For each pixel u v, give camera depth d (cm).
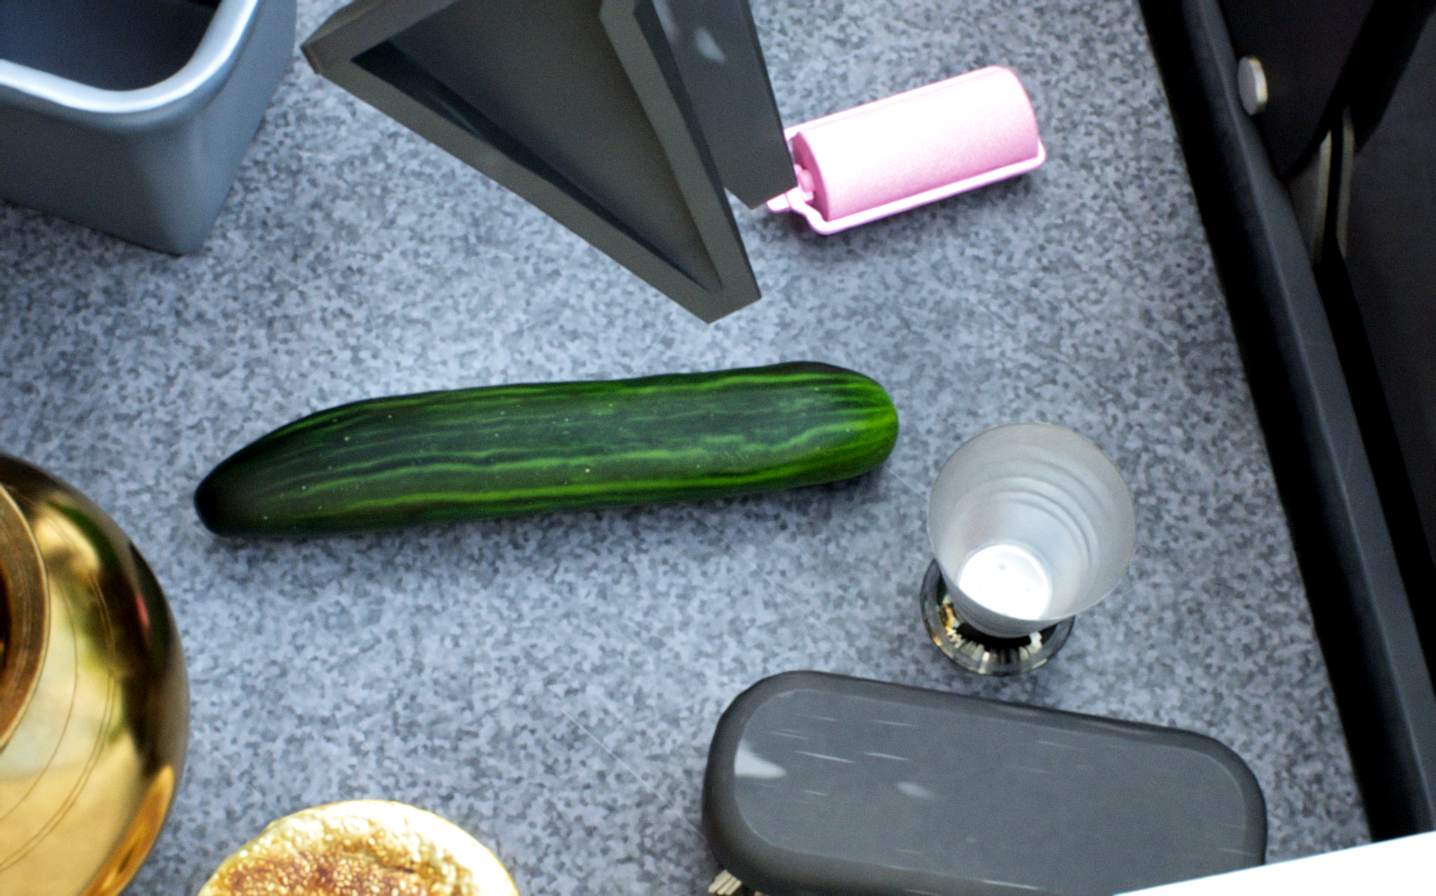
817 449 83.0
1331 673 86.9
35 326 86.6
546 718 83.1
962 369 87.7
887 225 89.3
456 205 88.8
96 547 75.0
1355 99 81.3
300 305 87.3
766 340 87.7
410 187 88.9
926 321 88.2
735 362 87.4
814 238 89.0
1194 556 85.9
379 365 86.7
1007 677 84.3
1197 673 84.6
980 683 84.2
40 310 86.8
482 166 47.1
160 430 85.6
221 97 82.3
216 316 87.0
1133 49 92.0
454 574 84.5
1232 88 88.0
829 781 77.3
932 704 78.2
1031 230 89.5
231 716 82.6
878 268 88.7
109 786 72.8
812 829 76.8
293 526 81.9
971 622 82.2
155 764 74.0
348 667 83.3
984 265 89.0
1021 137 87.8
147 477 85.1
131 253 87.6
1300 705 84.4
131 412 85.8
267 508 81.5
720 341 87.6
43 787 71.8
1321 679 84.7
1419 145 77.0
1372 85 79.8
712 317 49.2
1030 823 77.1
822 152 86.7
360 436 81.9
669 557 85.0
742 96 54.5
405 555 84.6
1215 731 84.0
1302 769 83.7
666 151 47.2
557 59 47.1
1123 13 92.5
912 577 85.2
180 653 76.1
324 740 82.5
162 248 86.7
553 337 87.4
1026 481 82.0
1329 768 83.8
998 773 77.6
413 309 87.5
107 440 85.4
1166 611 85.2
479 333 87.3
